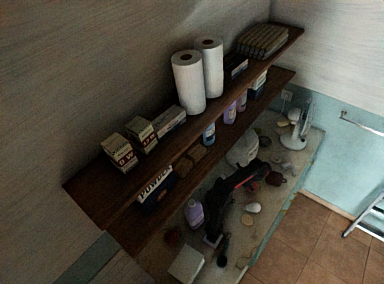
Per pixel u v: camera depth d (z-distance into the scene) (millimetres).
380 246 1918
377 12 1074
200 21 953
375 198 1619
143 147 772
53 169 712
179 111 857
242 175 1020
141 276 1553
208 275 1151
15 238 698
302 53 1445
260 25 1254
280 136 1698
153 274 1179
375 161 1554
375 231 1772
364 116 1416
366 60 1211
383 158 1499
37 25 514
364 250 1905
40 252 797
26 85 550
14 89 532
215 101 968
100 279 1166
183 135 855
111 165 796
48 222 774
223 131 1258
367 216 1926
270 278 1862
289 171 1505
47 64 570
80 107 700
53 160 700
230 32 1160
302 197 2314
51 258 850
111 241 1120
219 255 1186
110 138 716
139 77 829
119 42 709
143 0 706
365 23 1117
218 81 931
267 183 1425
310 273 1841
